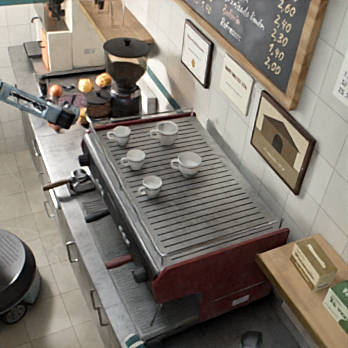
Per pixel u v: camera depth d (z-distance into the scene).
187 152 1.503
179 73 1.912
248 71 1.414
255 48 1.363
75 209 1.834
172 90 2.022
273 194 1.560
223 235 1.370
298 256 1.237
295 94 1.267
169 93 2.056
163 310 1.499
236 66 1.506
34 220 2.786
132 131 1.603
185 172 1.475
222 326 1.653
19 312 2.256
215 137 1.795
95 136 1.526
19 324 2.268
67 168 1.988
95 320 2.217
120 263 1.422
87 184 1.903
